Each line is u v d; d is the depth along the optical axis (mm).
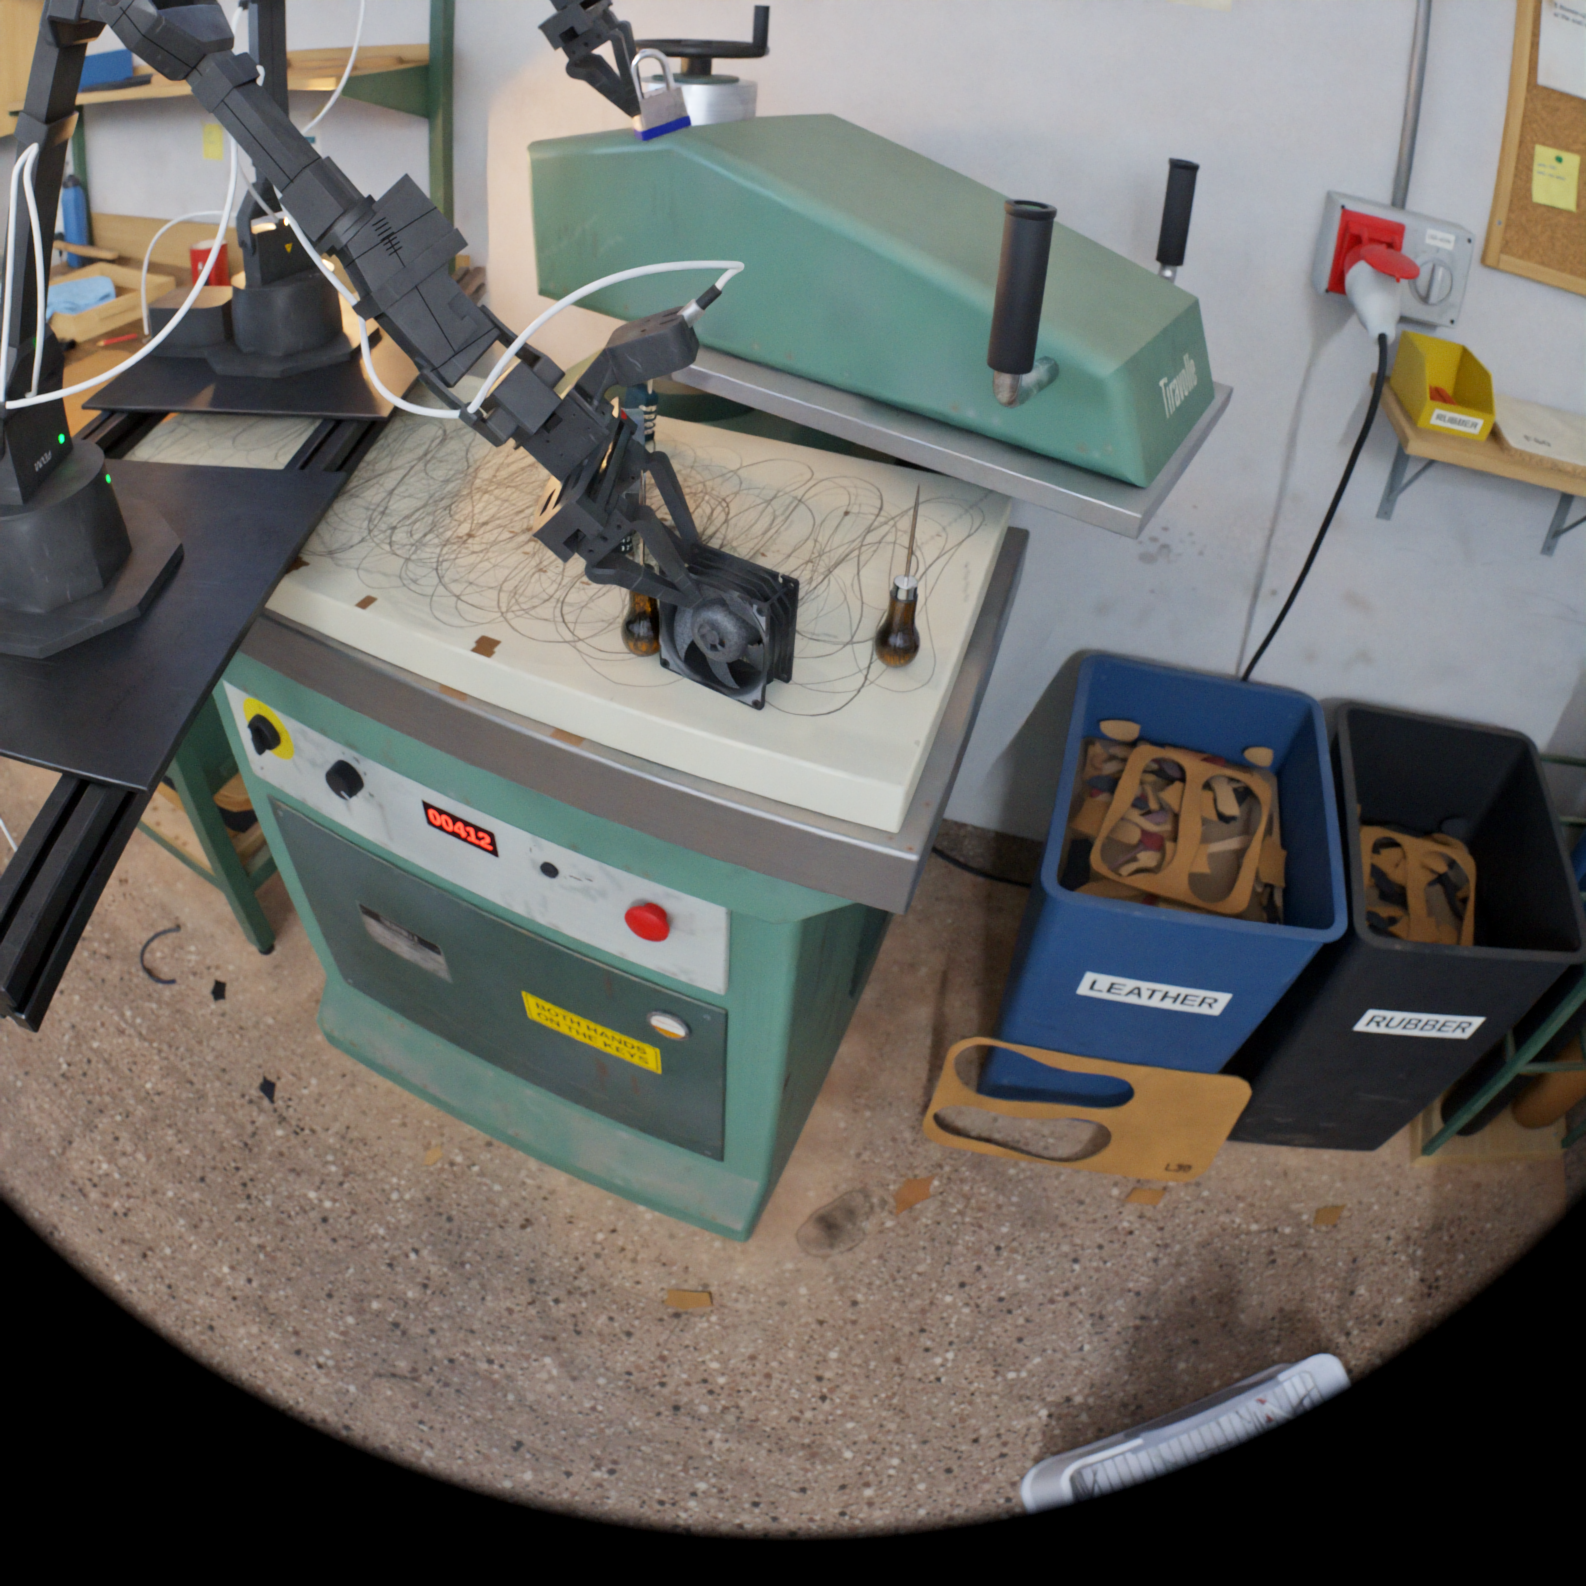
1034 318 674
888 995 1419
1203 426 899
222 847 1211
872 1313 887
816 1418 727
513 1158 1075
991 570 835
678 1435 690
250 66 492
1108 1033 1061
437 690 663
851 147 1032
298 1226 877
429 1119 1109
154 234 1835
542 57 1410
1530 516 1124
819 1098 1230
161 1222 796
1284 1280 846
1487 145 989
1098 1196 1046
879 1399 755
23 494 511
